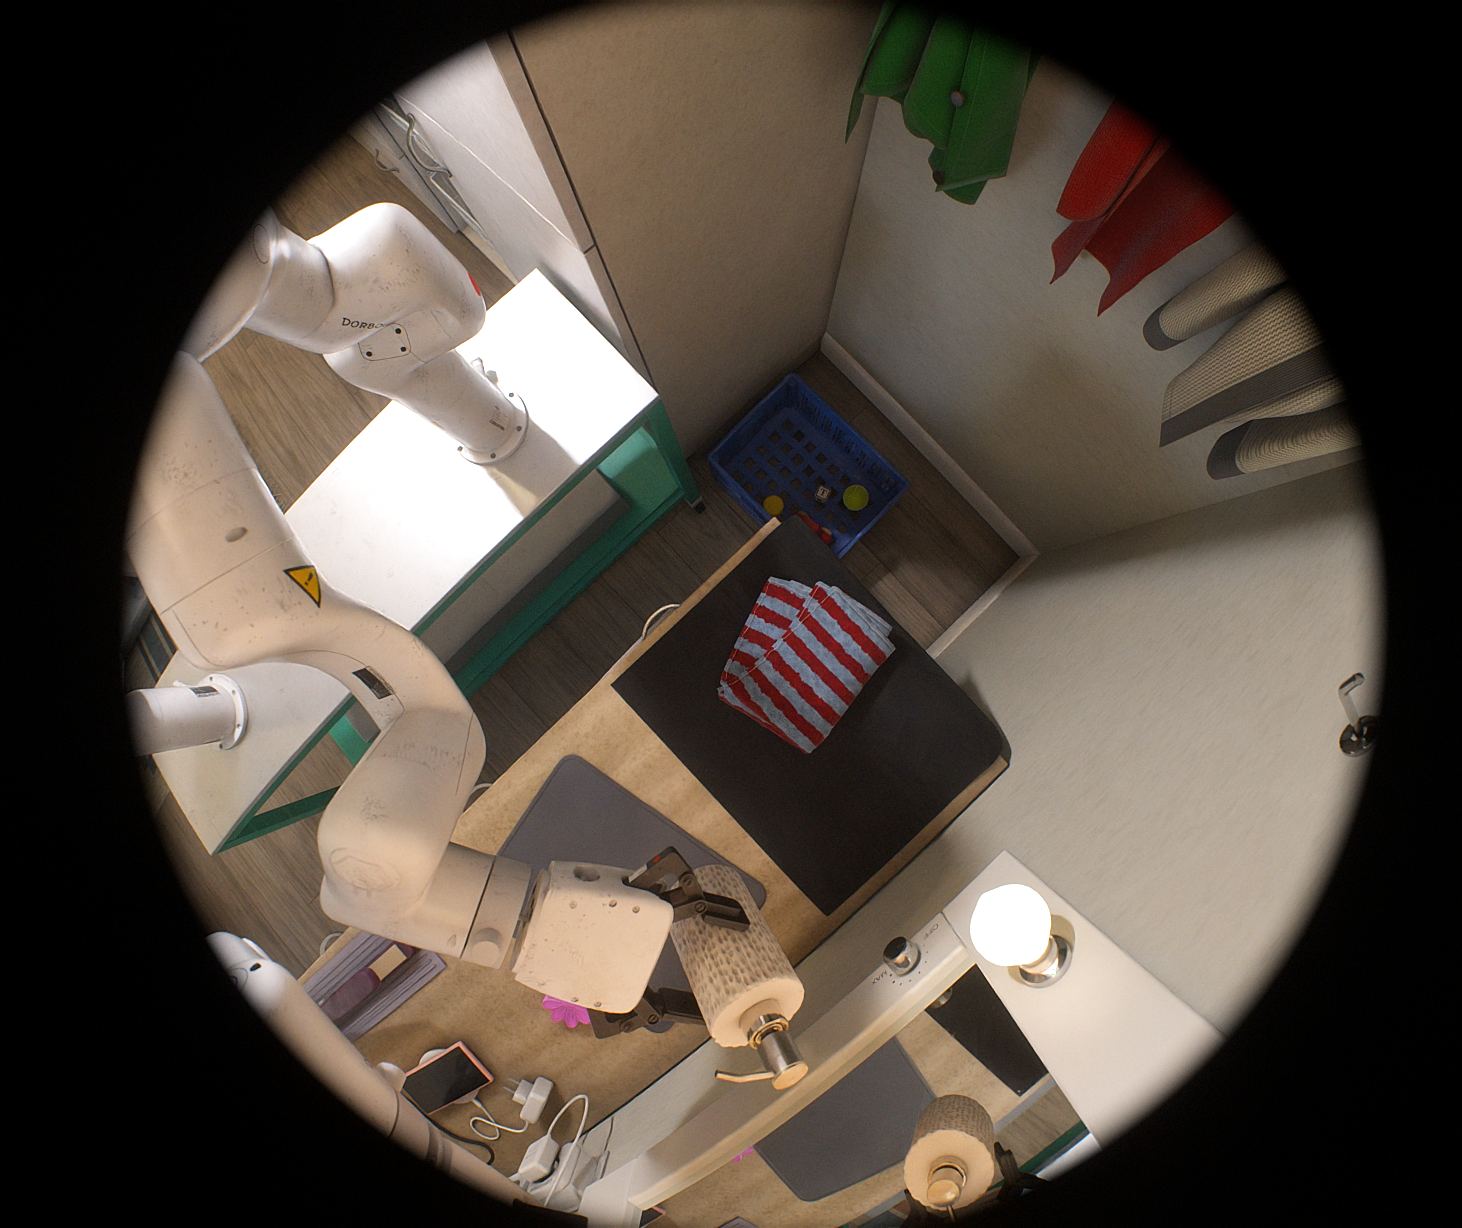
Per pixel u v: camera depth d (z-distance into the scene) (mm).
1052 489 1157
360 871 281
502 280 1515
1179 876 379
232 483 236
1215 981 287
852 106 554
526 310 805
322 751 1473
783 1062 356
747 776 709
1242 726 439
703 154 595
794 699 680
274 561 252
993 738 716
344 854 276
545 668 1477
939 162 642
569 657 1478
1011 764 714
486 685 1477
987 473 1324
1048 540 1322
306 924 1456
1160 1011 273
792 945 703
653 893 436
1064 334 819
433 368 594
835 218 953
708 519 1488
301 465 1501
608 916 384
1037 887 445
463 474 797
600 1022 403
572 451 797
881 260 1030
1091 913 420
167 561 214
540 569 1164
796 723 678
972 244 824
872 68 490
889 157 806
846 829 706
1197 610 635
